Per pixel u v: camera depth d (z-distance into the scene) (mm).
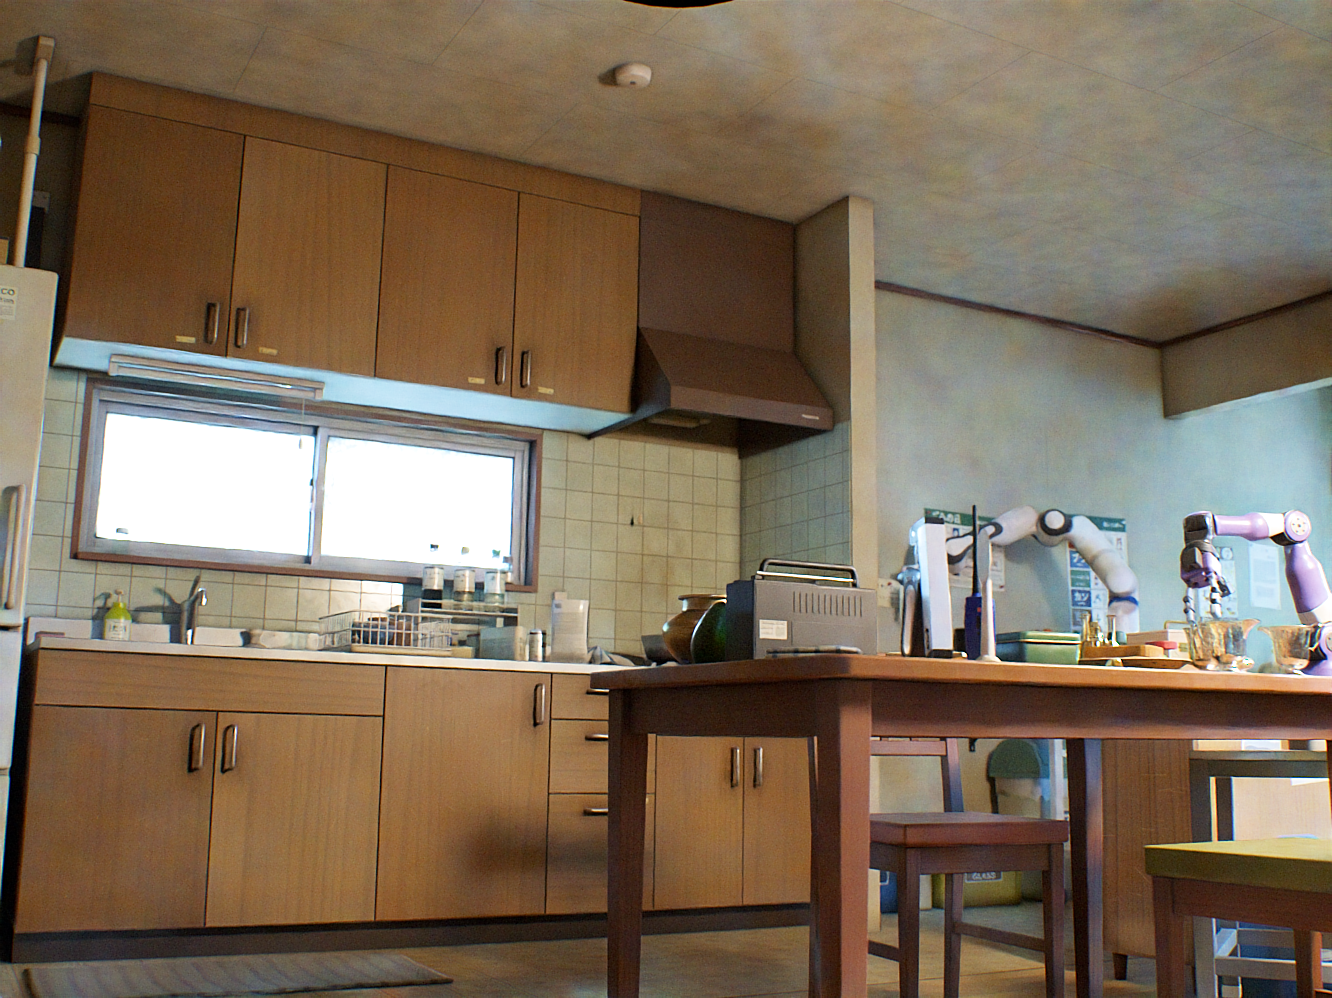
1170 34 3538
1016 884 4993
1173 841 3269
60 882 3323
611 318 4518
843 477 4523
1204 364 6074
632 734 2361
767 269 4849
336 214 4120
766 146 4295
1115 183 4508
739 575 5031
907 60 3723
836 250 4699
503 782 3910
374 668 3784
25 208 3642
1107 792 3470
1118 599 5078
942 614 1928
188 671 3547
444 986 3206
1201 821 2482
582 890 3973
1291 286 5472
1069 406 5973
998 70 3764
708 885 4169
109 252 3784
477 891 3824
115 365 3886
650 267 4620
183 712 3525
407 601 4371
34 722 3351
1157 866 2097
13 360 3316
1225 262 5220
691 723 2180
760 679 1931
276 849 3583
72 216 3939
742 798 4272
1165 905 2083
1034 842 2775
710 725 2128
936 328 5673
